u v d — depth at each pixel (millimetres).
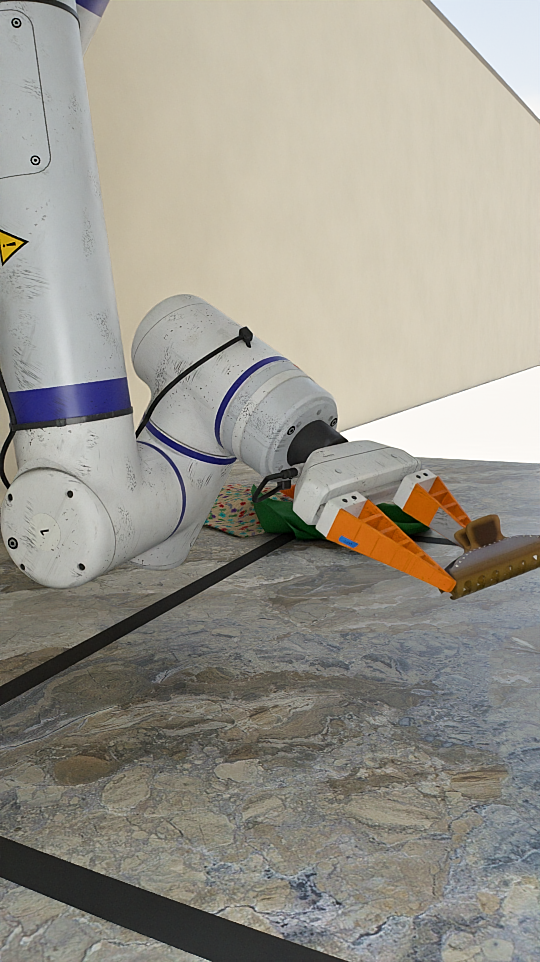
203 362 680
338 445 667
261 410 667
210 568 941
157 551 771
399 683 628
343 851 429
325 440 664
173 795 487
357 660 674
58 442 604
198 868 419
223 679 646
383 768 509
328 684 631
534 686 613
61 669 674
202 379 697
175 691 628
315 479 607
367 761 518
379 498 664
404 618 764
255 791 489
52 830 455
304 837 442
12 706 610
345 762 518
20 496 612
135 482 644
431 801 471
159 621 778
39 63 564
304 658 681
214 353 686
